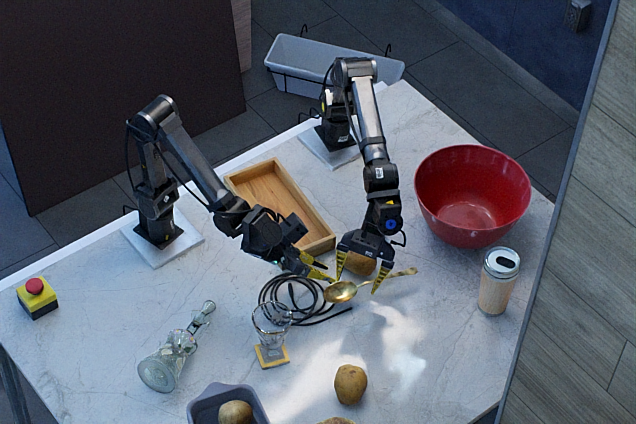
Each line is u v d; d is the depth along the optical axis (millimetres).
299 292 2799
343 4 4845
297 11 4805
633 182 1717
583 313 1968
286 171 2988
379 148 2648
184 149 2566
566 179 1837
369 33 4728
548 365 2129
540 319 2082
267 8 4812
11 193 4098
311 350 2690
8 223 4007
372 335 2723
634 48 1593
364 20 4781
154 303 2764
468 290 2819
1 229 3988
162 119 2550
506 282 2654
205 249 2877
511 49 4625
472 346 2711
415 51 4664
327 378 2641
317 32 4722
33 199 3992
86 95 3917
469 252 2897
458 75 4578
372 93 2700
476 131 4375
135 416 2560
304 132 3135
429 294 2807
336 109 3001
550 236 1940
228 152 4262
